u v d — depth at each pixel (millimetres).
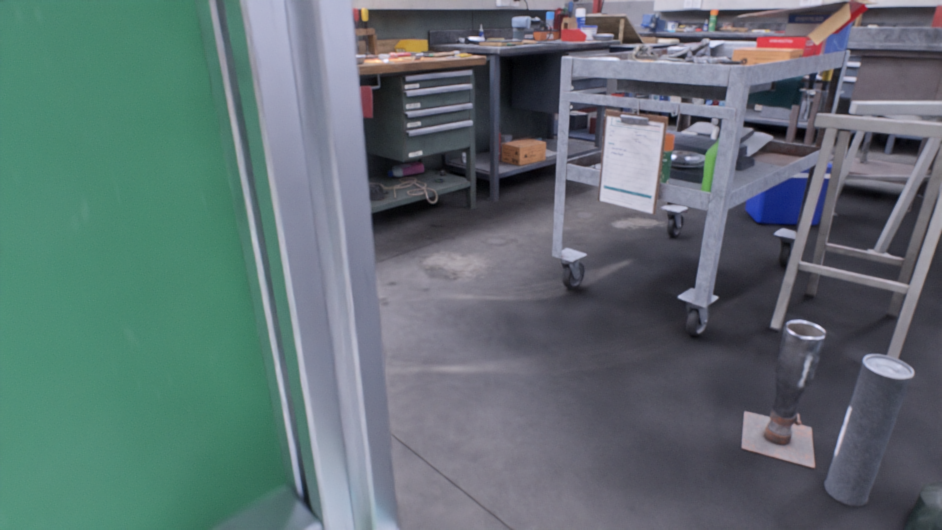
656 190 1875
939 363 1861
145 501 258
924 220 1892
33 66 188
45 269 205
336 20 196
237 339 274
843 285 2402
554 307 2247
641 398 1708
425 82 2903
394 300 2318
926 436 1542
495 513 1318
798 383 1415
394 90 2862
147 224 229
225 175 248
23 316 203
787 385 1431
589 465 1455
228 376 276
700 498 1352
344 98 207
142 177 223
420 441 1544
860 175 3137
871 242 2848
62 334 214
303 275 216
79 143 204
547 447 1518
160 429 255
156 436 255
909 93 3169
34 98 190
